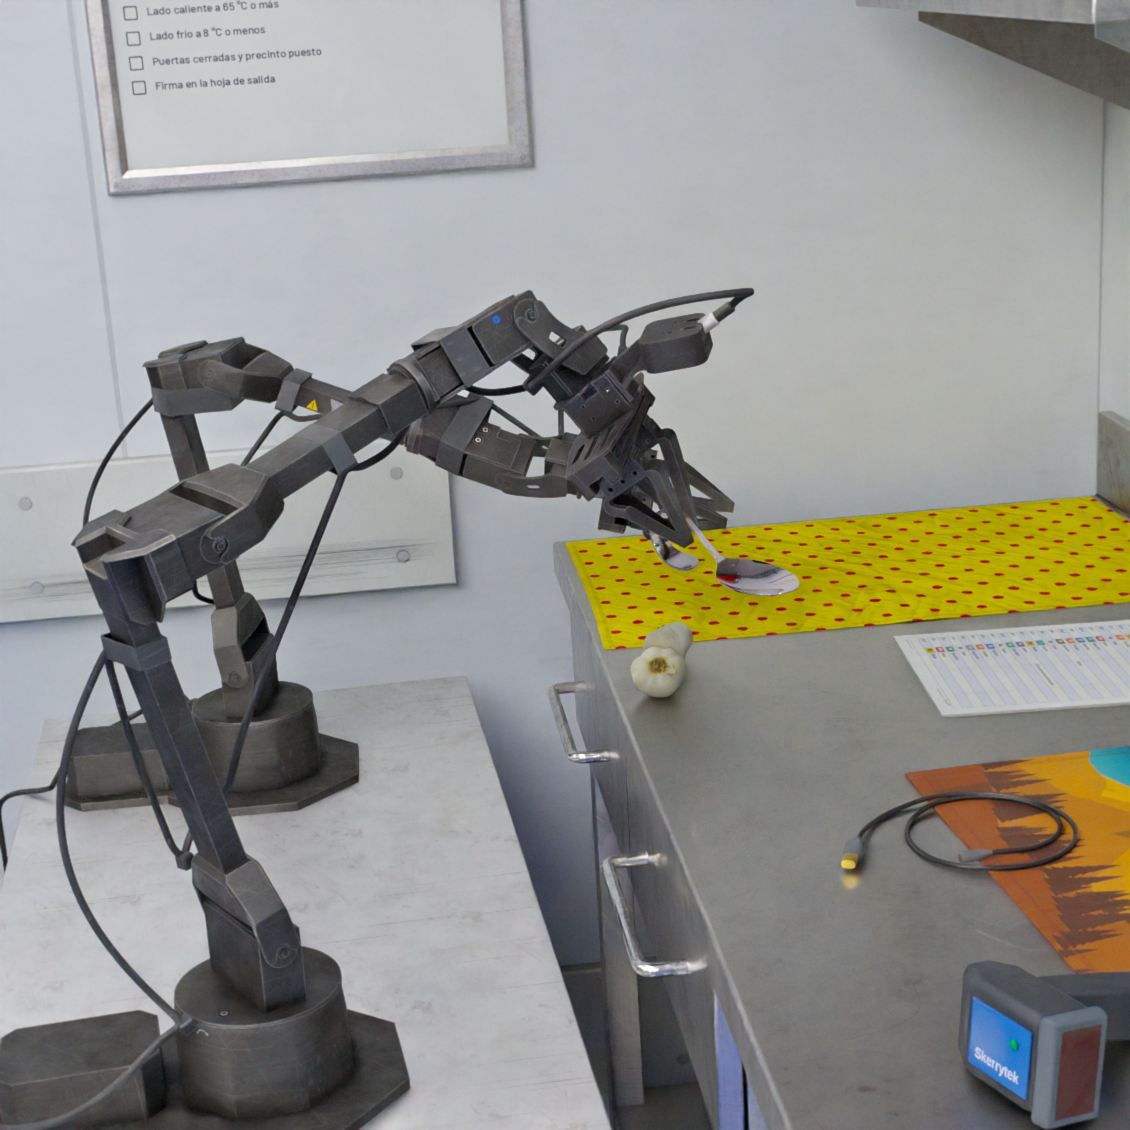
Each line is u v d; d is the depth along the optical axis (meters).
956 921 1.379
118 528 1.372
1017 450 2.444
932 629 1.957
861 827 1.533
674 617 2.034
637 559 2.233
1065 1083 1.122
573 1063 1.526
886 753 1.668
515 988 1.642
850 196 2.334
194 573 1.354
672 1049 2.597
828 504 2.436
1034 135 2.339
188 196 2.249
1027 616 1.978
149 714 1.412
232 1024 1.446
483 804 2.001
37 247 2.246
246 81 2.218
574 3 2.239
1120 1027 1.202
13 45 2.184
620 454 1.496
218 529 1.350
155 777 2.052
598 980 2.557
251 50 2.209
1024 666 1.837
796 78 2.290
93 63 2.189
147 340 2.288
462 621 2.424
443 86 2.243
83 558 1.375
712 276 2.342
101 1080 1.452
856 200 2.337
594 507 2.403
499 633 2.434
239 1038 1.446
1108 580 2.069
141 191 2.233
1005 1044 1.147
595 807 2.356
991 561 2.153
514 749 2.478
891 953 1.341
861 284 2.365
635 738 1.731
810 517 2.438
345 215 2.275
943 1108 1.162
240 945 1.471
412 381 1.451
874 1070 1.205
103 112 2.203
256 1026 1.445
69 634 2.373
